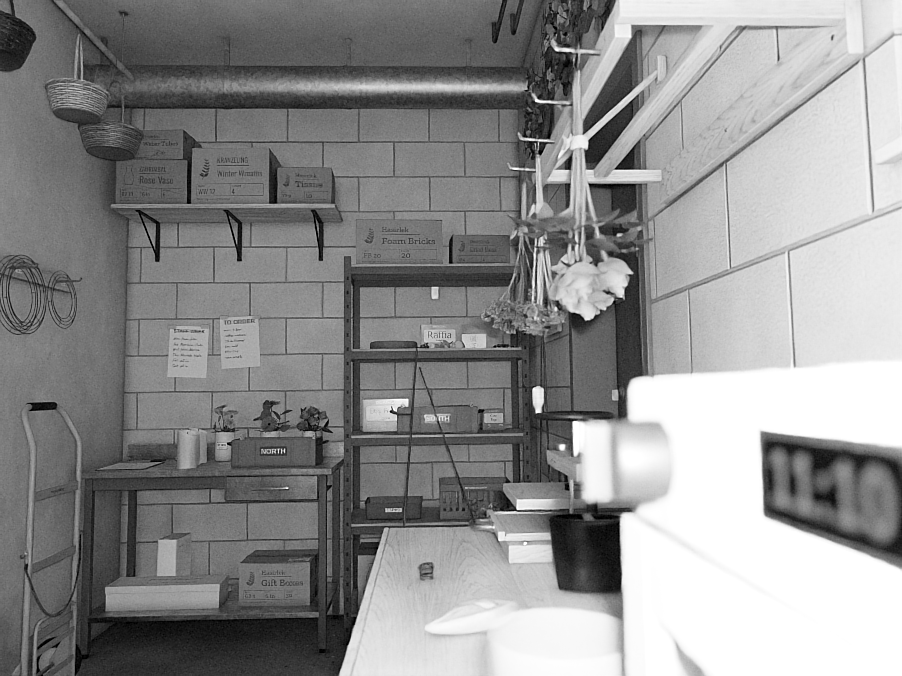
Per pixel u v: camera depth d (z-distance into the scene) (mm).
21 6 2884
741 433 211
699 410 244
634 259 2328
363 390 3881
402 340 3911
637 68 1740
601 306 912
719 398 227
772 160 1094
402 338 3912
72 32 3302
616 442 269
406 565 1197
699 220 1387
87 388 3418
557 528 1031
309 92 3416
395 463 3854
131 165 3630
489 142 4023
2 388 2732
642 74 1737
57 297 3146
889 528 142
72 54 3300
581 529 1014
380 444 3416
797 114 1020
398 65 3810
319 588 3250
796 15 861
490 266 3508
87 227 3432
